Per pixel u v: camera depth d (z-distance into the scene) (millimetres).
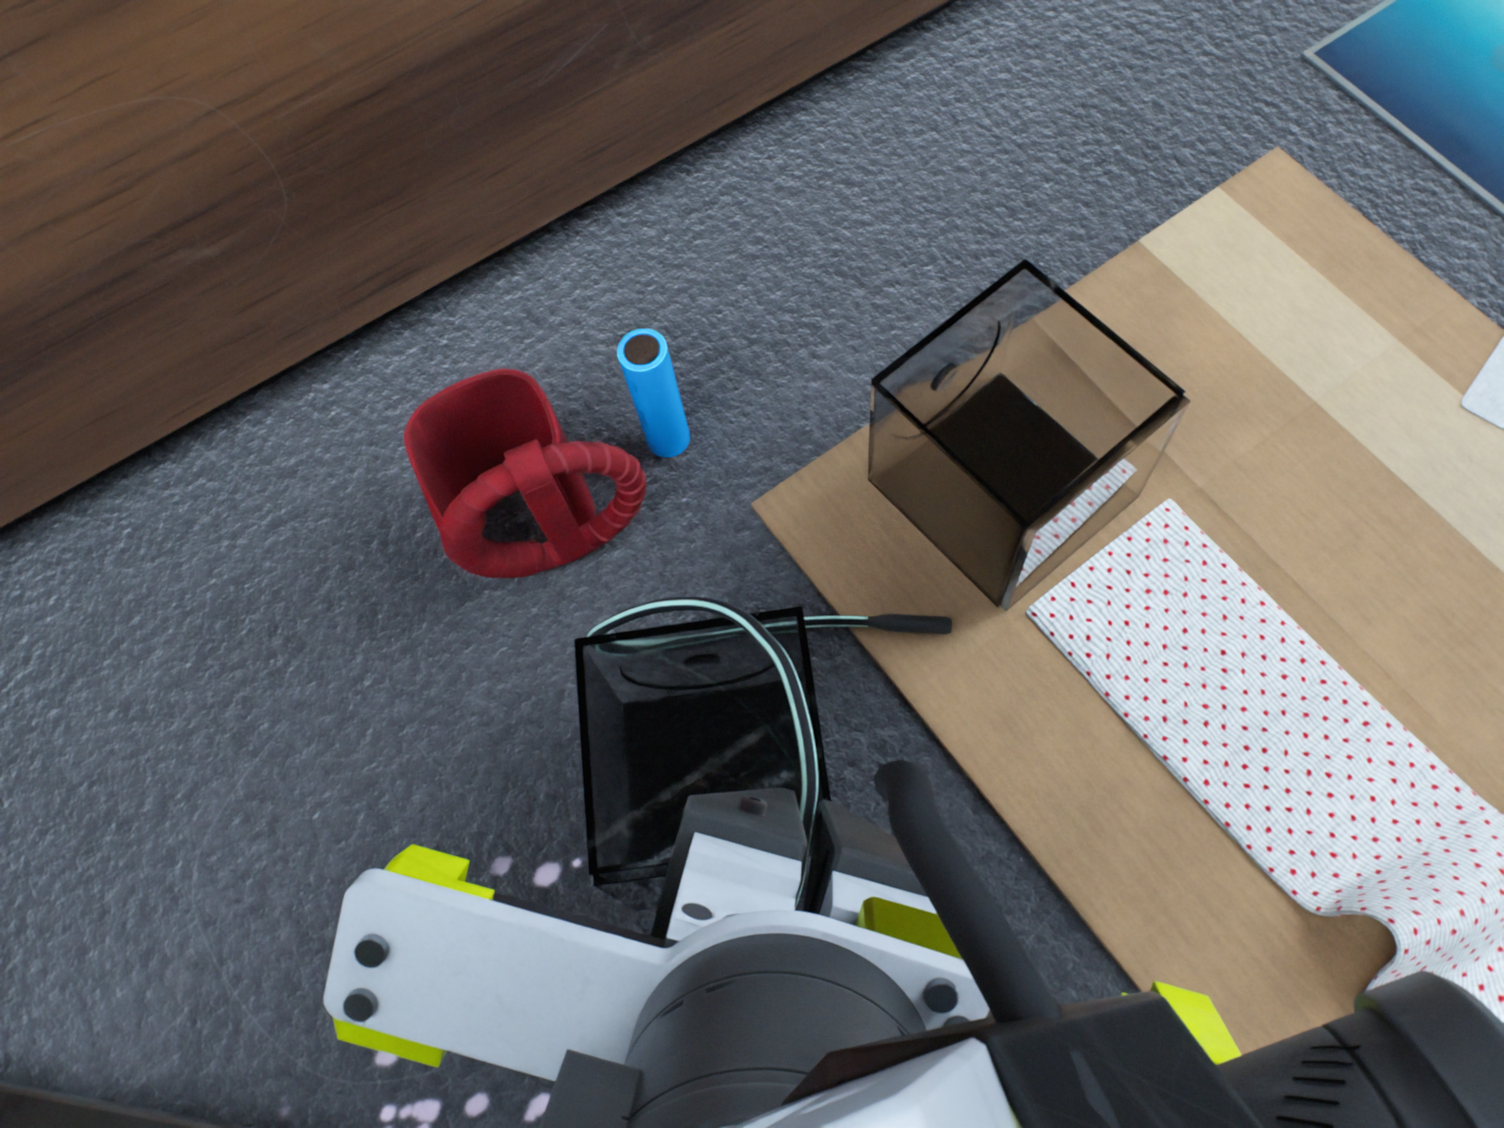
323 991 409
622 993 197
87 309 405
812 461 476
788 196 530
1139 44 550
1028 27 559
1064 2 564
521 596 462
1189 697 418
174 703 456
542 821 426
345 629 462
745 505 470
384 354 513
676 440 468
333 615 465
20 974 419
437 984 199
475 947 197
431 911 196
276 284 444
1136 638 428
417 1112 390
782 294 509
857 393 487
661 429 457
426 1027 201
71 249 384
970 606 442
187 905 424
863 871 228
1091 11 560
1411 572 434
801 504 464
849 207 525
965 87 547
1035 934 398
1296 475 452
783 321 504
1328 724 411
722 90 497
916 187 527
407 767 438
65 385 425
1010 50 554
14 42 324
